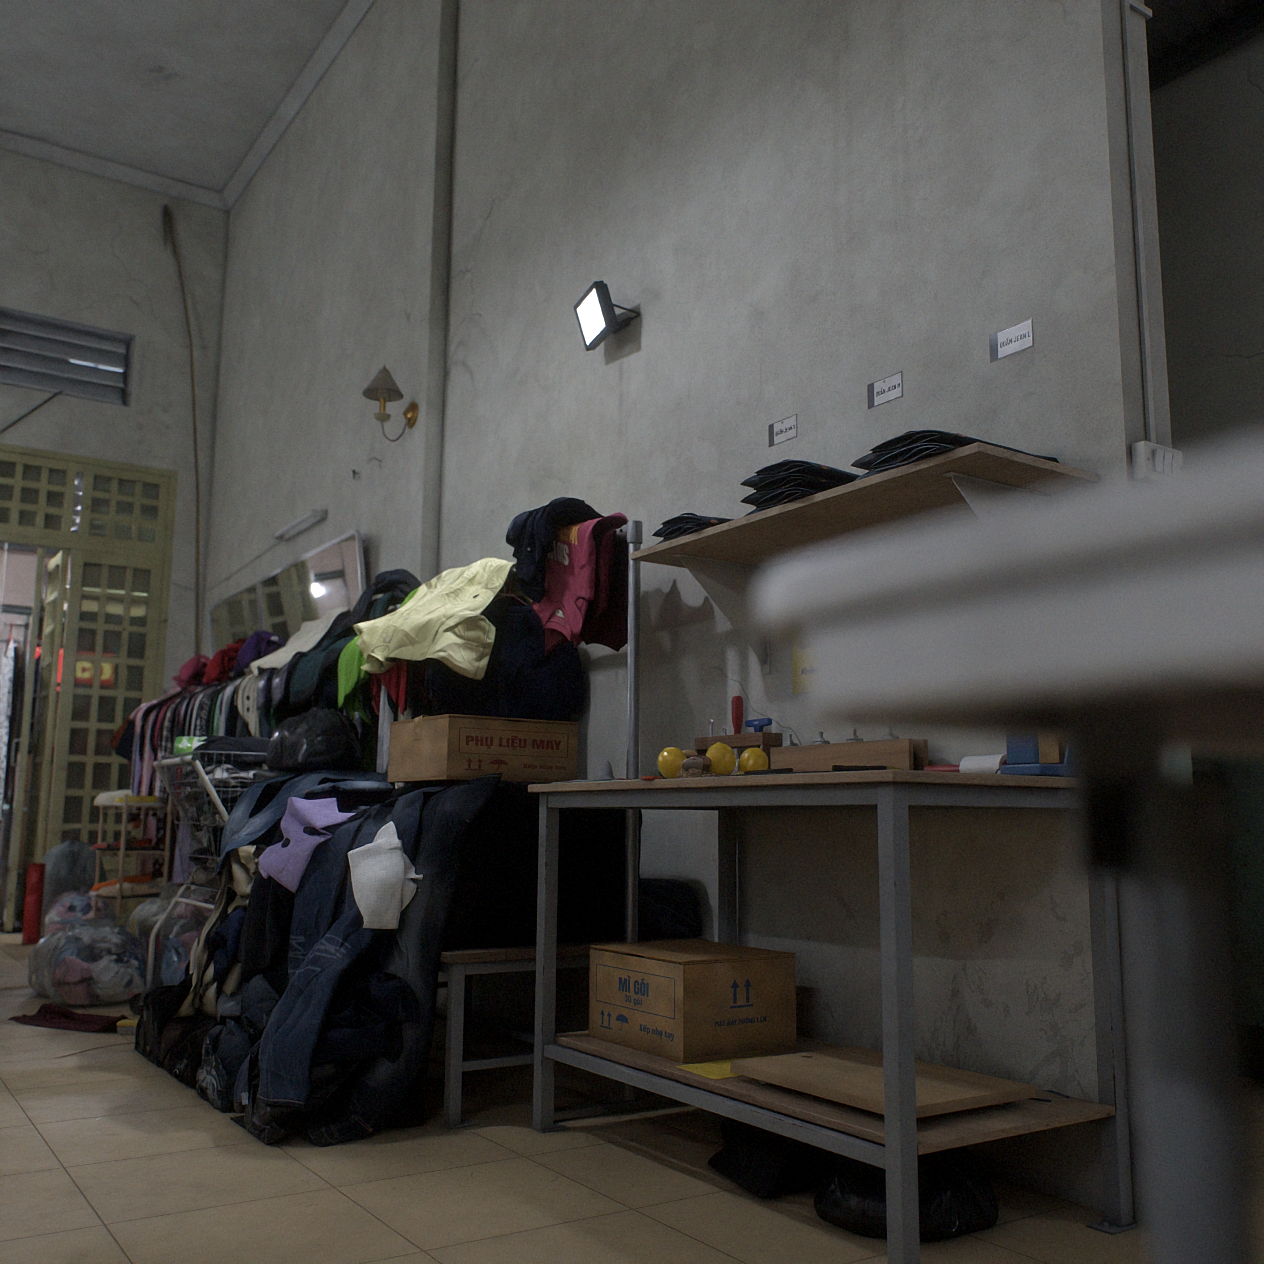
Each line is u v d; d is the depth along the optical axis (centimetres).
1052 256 245.0
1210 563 20.8
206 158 775.8
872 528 268.2
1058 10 249.6
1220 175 366.0
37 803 736.4
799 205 314.1
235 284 794.2
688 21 366.7
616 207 392.1
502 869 290.4
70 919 631.6
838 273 298.9
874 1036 265.2
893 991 185.0
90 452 757.1
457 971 275.4
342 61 648.3
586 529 321.9
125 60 676.1
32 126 741.7
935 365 268.9
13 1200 216.2
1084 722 34.0
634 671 305.0
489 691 357.5
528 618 368.0
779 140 323.7
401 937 277.7
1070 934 226.7
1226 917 32.1
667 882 317.8
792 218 316.0
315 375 636.0
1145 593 21.8
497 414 450.7
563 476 404.5
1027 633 23.9
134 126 740.6
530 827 295.8
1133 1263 190.3
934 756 258.5
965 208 265.9
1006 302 253.8
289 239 699.9
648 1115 283.3
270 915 301.3
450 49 515.7
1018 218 253.2
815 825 287.1
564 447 405.8
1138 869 32.9
